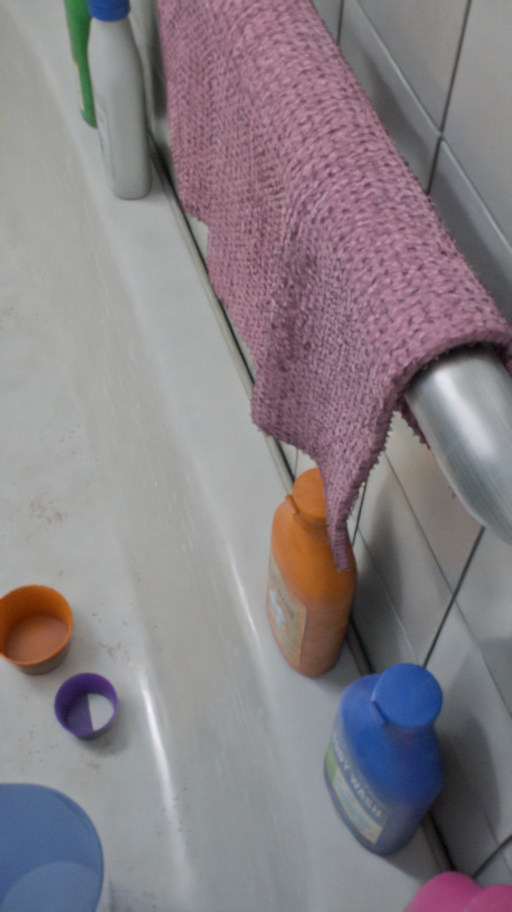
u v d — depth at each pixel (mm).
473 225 415
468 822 631
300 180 371
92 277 1160
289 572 656
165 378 910
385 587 671
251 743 826
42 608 1126
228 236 485
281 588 690
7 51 1261
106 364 1179
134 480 1134
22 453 1252
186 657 1032
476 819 614
